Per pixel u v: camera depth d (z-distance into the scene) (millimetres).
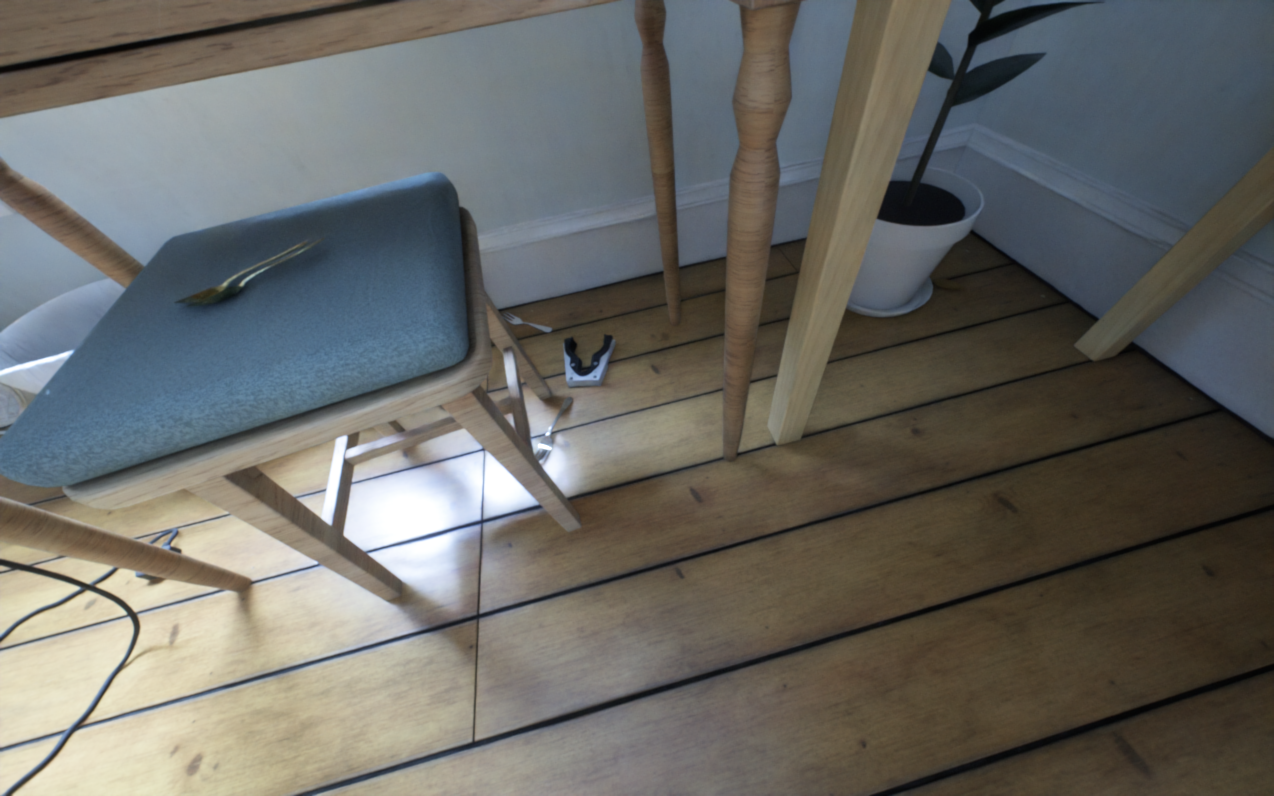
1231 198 544
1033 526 588
